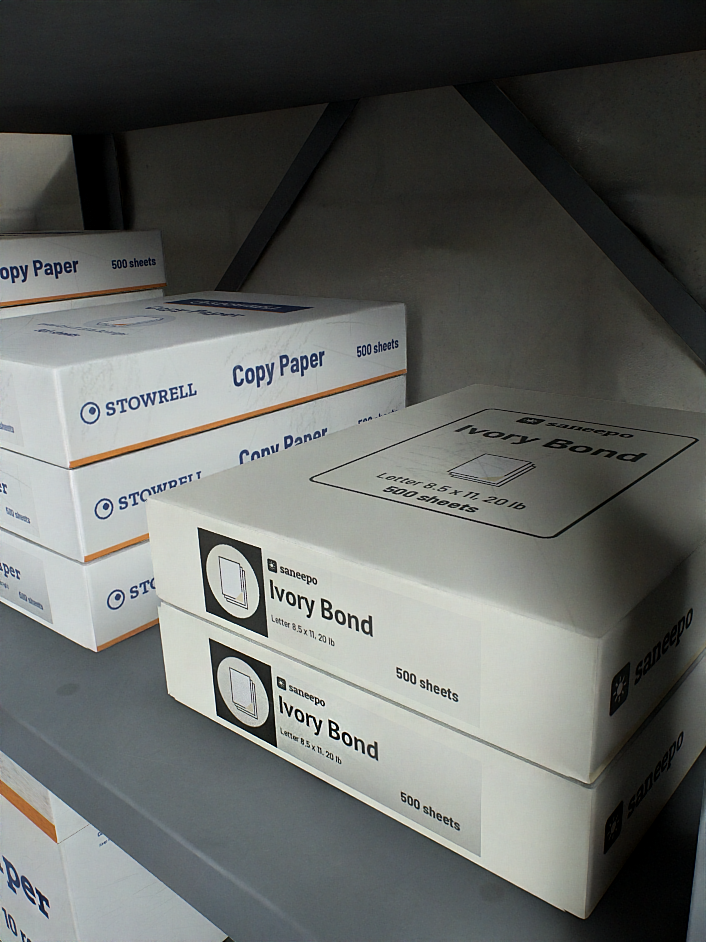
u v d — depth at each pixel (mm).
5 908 650
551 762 263
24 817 567
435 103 686
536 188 647
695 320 578
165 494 377
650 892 283
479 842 291
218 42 438
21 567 477
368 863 300
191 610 374
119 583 451
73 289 704
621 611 257
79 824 541
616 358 640
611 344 640
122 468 441
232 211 880
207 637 369
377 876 294
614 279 625
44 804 528
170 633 389
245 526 337
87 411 418
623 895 282
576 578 280
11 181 1157
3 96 610
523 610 260
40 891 585
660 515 330
